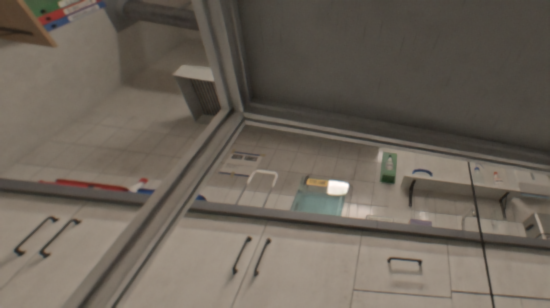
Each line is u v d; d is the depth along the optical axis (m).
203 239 0.945
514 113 0.602
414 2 0.436
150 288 0.823
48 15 1.294
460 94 0.568
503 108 0.592
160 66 2.216
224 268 0.896
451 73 0.531
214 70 0.482
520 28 0.462
